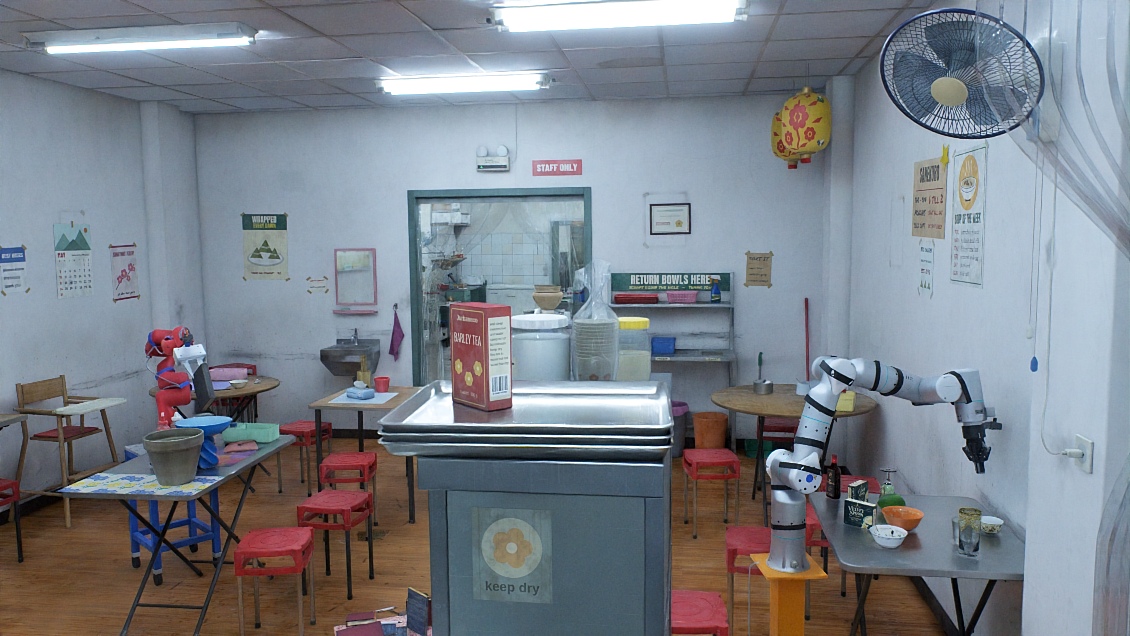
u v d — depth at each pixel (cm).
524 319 147.4
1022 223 296.1
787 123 538.3
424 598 375.7
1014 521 302.4
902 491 457.1
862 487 327.6
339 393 570.8
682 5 391.0
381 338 737.9
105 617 403.6
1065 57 229.8
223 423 388.2
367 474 495.7
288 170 735.3
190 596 426.0
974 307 344.8
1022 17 296.7
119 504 573.2
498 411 128.2
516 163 705.1
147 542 445.1
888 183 490.7
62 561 473.8
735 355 658.8
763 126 672.9
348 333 742.0
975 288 343.7
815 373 311.1
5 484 462.9
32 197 559.5
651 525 109.8
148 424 681.5
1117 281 203.6
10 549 492.9
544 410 128.6
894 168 476.8
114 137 639.8
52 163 577.1
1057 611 233.6
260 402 760.9
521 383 142.5
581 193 698.3
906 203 450.8
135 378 665.2
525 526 112.7
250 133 737.1
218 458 408.3
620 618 112.1
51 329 576.7
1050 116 232.8
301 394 754.3
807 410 301.4
